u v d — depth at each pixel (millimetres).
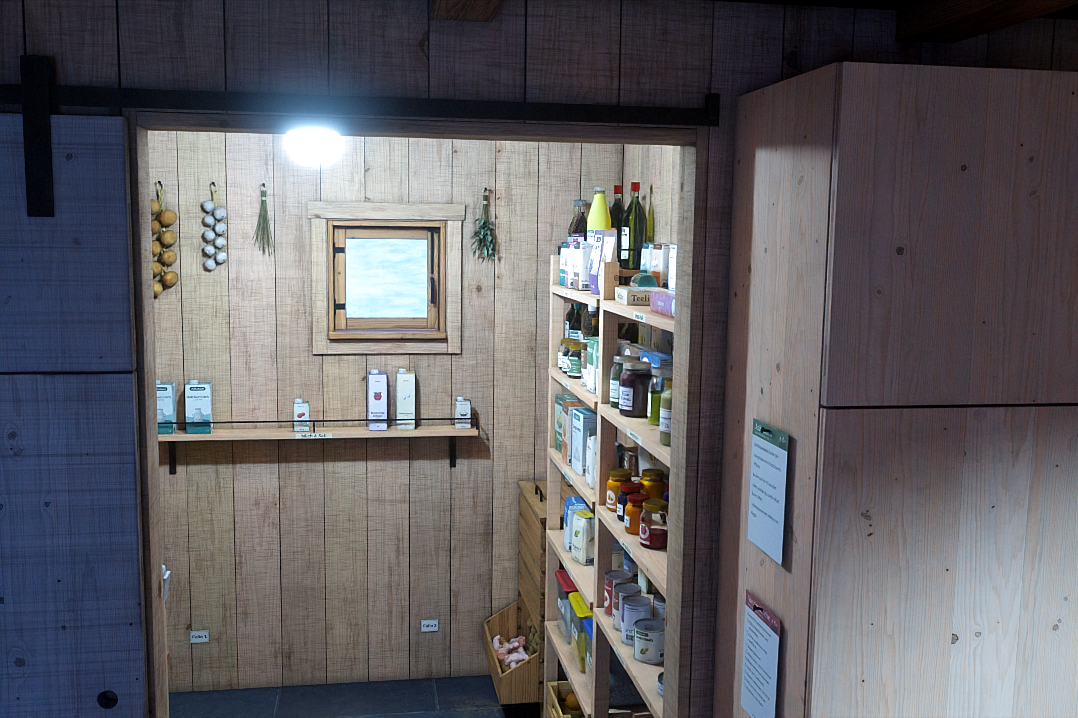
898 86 1457
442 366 4095
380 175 3962
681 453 1950
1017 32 1923
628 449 3234
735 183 1855
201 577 4046
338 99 1709
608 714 2962
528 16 1775
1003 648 1601
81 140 1643
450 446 4135
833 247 1473
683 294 1930
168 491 3984
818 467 1527
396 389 4021
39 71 1617
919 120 1469
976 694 1603
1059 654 1618
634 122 1794
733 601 1880
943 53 1905
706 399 1916
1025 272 1526
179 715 3895
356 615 4167
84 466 1707
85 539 1723
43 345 1673
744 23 1839
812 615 1551
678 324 1962
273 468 4039
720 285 1893
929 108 1469
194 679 4093
